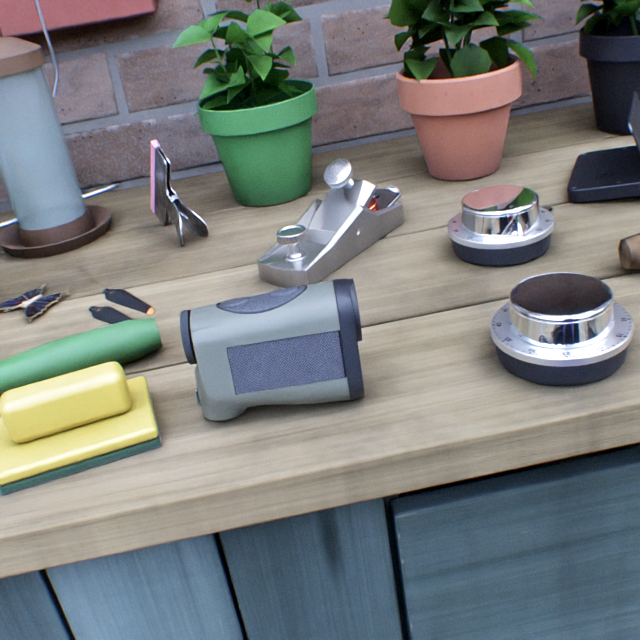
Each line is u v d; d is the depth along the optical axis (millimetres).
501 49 734
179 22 833
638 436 430
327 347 432
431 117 720
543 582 506
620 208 643
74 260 721
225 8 832
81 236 741
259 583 471
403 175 795
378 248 644
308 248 623
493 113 713
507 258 575
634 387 429
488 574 495
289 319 427
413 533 470
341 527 460
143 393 473
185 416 469
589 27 781
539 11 879
